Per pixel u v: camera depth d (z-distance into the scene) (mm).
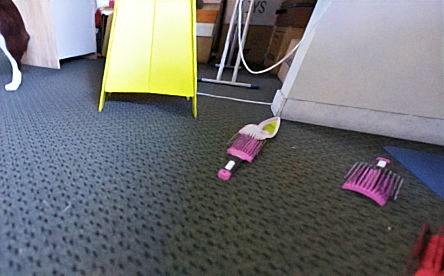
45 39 1485
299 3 1391
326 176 540
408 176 552
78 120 786
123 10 688
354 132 774
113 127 745
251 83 1369
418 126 706
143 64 781
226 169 521
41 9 1387
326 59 730
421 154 643
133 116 836
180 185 492
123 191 469
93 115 832
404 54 652
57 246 351
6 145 619
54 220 396
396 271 333
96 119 799
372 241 379
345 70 724
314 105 795
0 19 924
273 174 540
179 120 817
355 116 761
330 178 533
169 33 717
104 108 901
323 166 578
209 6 2516
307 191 488
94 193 460
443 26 597
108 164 554
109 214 412
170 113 876
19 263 325
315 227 401
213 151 627
